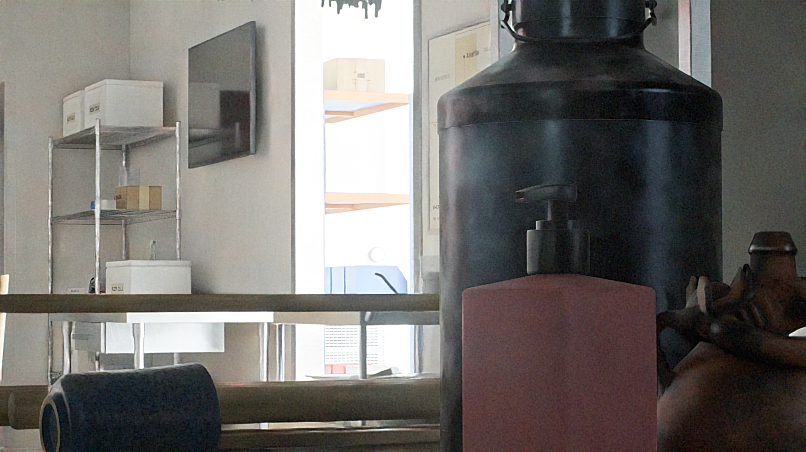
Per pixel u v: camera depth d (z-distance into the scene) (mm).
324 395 1589
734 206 6156
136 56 10756
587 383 1039
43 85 10701
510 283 1072
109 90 9801
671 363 1322
